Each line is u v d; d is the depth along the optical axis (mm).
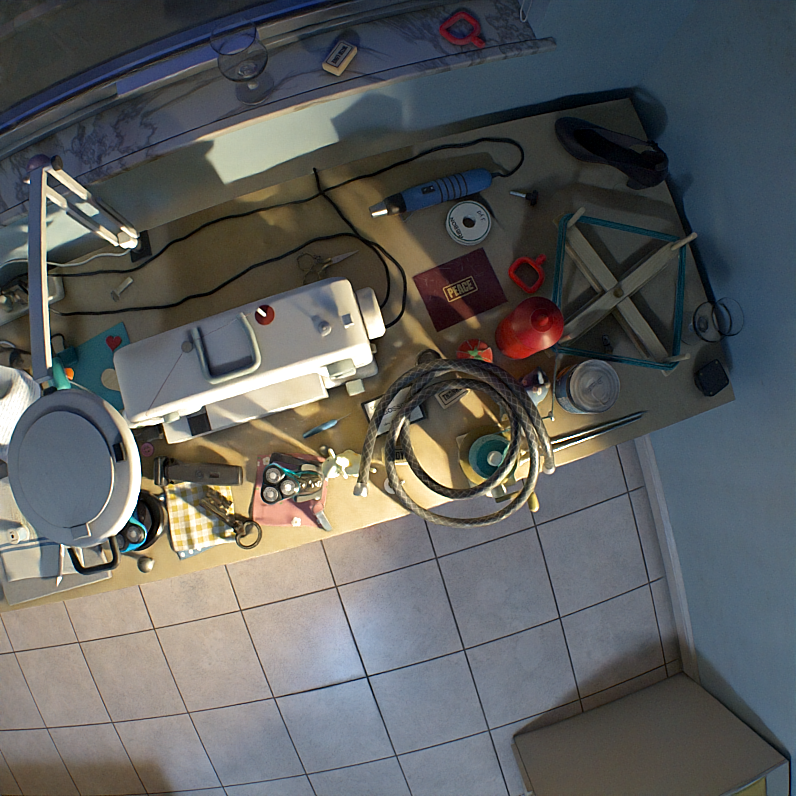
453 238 1145
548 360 1133
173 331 863
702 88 971
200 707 1829
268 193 1152
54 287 1112
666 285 1142
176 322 1138
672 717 1577
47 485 644
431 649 1844
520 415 994
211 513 1098
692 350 1135
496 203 1151
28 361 1115
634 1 847
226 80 922
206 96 920
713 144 1010
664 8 880
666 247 1110
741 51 813
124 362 859
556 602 1854
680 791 1214
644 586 1854
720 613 1505
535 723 1826
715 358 1134
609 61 1062
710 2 829
